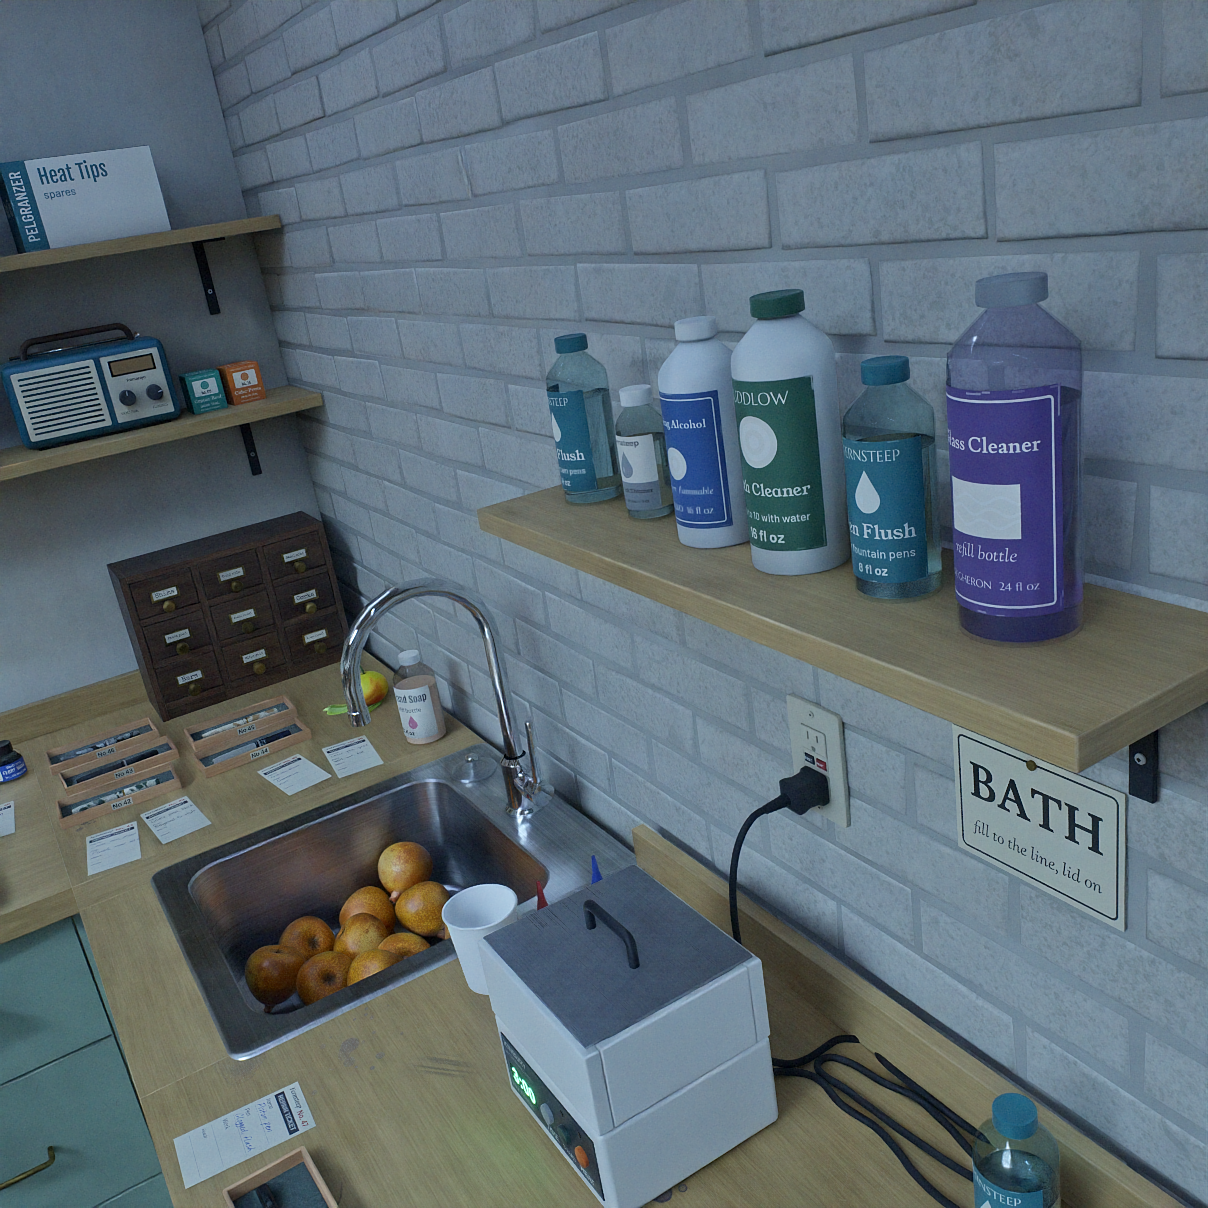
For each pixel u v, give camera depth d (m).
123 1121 1.705
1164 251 0.636
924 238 0.774
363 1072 1.142
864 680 0.693
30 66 1.865
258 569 2.070
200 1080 1.167
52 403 1.864
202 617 2.037
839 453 0.815
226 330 2.112
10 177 1.741
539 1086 0.988
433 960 1.287
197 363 2.099
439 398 1.587
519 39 1.131
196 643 2.042
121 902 1.505
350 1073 1.144
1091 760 0.575
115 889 1.537
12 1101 1.613
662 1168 0.938
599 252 1.124
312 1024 1.217
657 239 1.032
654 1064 0.907
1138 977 0.812
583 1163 0.932
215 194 2.051
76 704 2.087
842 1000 1.083
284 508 2.241
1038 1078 0.938
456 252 1.397
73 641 2.096
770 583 0.822
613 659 1.371
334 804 1.661
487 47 1.188
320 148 1.679
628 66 0.995
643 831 1.366
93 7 1.892
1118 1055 0.853
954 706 0.633
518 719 1.696
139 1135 1.723
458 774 1.677
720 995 0.928
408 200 1.469
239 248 2.092
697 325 0.869
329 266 1.807
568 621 1.446
